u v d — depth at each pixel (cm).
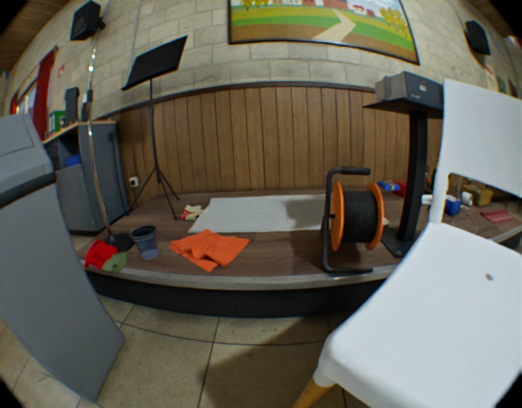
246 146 151.4
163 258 73.9
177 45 94.9
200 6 107.9
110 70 127.4
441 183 31.5
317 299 63.8
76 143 126.1
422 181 62.3
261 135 148.1
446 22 76.2
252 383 42.6
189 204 137.6
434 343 10.7
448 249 24.0
